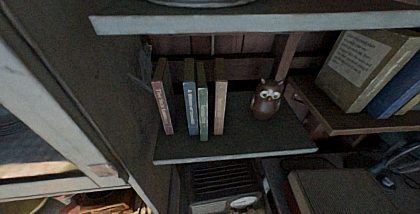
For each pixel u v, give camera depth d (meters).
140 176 0.392
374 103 0.428
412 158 0.681
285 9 0.213
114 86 0.292
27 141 0.391
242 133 0.460
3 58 0.142
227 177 0.660
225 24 0.197
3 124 0.364
